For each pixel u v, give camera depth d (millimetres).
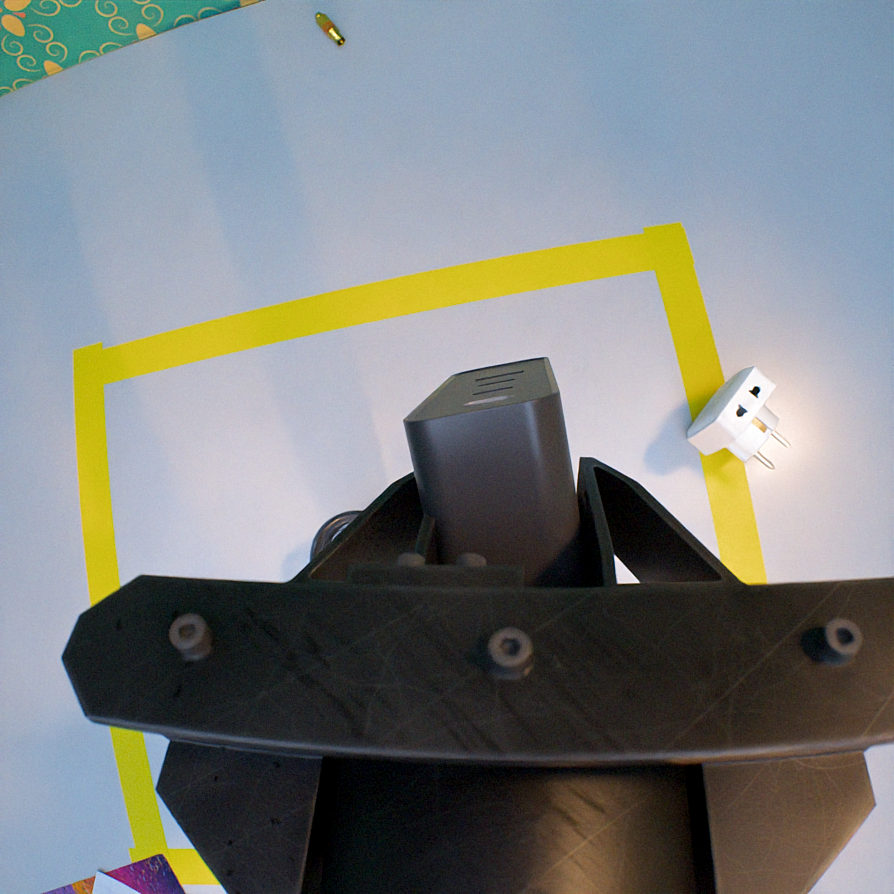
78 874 418
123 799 425
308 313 468
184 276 483
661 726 60
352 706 64
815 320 435
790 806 79
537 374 149
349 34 506
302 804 86
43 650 448
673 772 81
